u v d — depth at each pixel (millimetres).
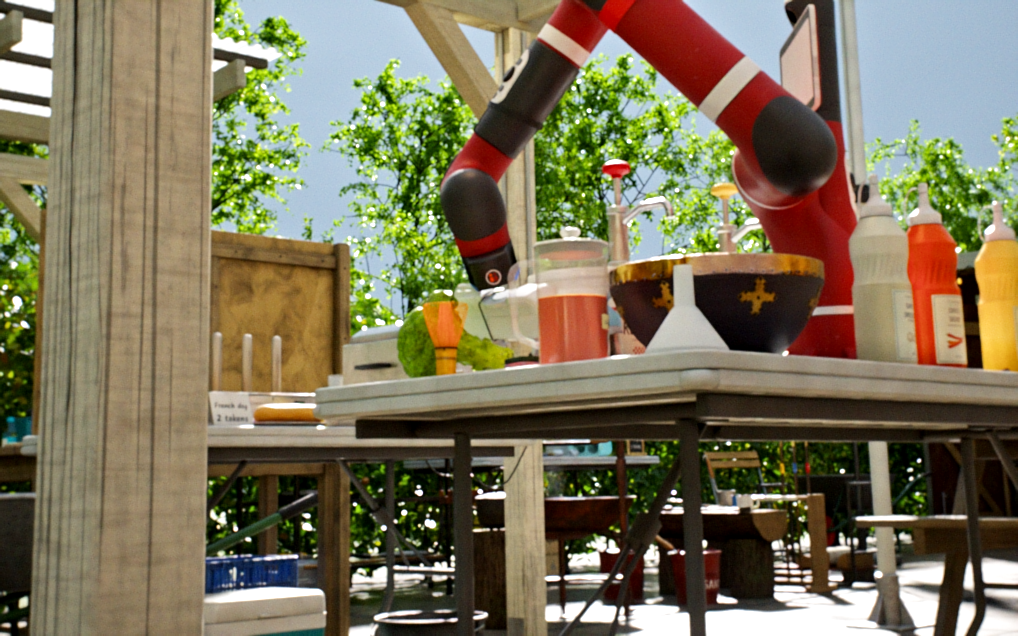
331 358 5504
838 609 6624
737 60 2116
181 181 1137
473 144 2359
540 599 4715
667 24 2124
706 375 1648
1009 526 4741
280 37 29589
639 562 7449
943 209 33890
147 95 1127
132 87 1119
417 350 2147
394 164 33854
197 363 1123
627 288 1959
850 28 6247
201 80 1164
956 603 5124
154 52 1137
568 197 33081
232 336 5210
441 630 3563
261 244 5357
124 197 1100
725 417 1723
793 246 2279
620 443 6685
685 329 1751
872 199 2114
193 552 1097
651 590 8002
